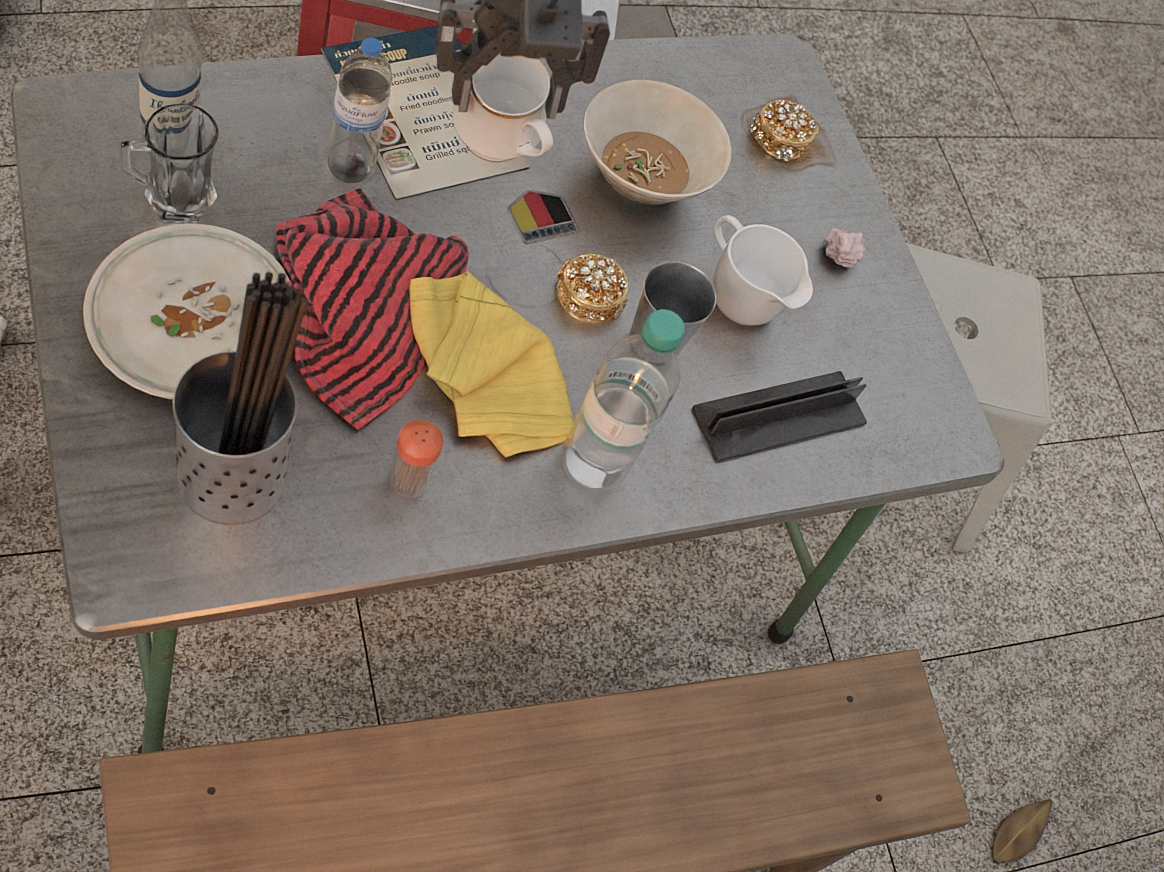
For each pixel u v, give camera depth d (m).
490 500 1.245
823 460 1.351
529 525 1.242
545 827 1.335
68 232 1.273
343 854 1.276
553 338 1.345
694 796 1.386
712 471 1.315
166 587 1.133
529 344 1.301
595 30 1.123
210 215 1.320
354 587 1.176
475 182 1.415
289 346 1.068
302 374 1.243
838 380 1.395
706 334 1.391
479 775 1.345
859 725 1.467
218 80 1.402
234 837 1.259
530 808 1.341
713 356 1.380
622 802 1.365
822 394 1.344
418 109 1.441
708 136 1.456
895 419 1.396
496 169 1.426
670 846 1.355
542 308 1.359
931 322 1.471
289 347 1.068
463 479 1.248
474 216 1.394
